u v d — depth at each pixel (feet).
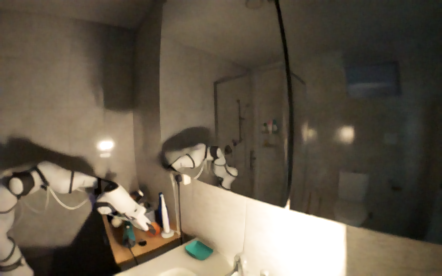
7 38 1.961
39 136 2.754
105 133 3.940
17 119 2.371
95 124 3.742
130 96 4.390
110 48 3.834
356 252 0.766
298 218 1.152
